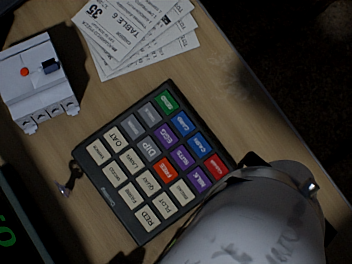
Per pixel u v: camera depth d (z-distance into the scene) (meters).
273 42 1.658
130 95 0.854
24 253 0.733
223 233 0.343
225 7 1.671
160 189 0.816
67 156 0.840
